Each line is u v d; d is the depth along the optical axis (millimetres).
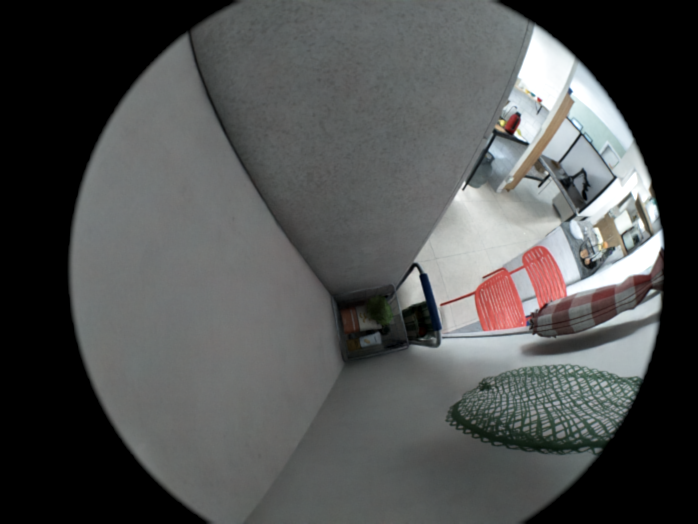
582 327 156
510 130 1030
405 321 1338
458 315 1412
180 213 94
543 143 1048
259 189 257
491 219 1775
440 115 188
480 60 88
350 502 67
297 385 274
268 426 143
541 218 1880
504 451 79
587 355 115
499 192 1935
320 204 337
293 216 349
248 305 197
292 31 54
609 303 97
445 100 163
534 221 1840
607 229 1324
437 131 217
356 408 322
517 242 1692
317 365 440
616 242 1096
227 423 88
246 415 118
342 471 119
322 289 815
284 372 244
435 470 96
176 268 89
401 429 204
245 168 215
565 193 1198
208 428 65
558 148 1235
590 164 859
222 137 142
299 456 148
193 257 112
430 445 144
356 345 1004
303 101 146
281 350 259
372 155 252
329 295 1016
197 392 75
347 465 131
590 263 595
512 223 1784
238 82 89
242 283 193
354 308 1050
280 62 88
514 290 1032
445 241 1644
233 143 163
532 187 2122
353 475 111
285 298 337
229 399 107
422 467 107
